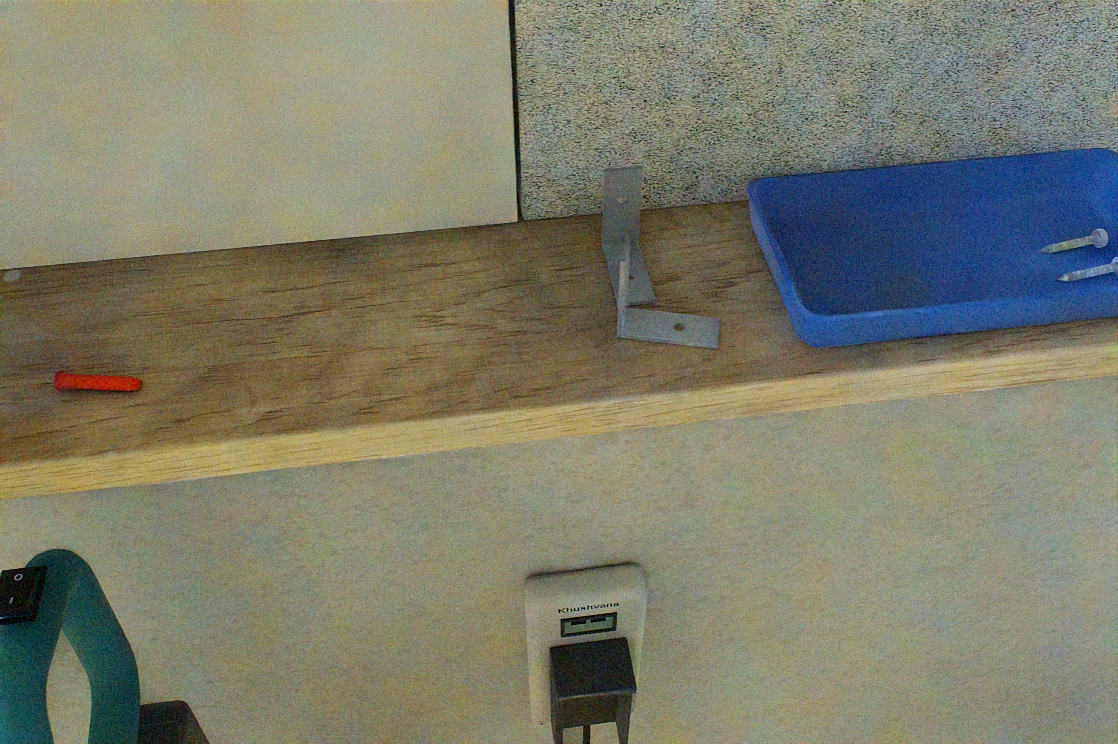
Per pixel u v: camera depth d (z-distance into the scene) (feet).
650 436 2.283
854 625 3.029
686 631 2.916
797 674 3.201
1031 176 1.573
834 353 1.381
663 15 1.358
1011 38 1.457
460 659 2.851
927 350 1.385
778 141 1.526
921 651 3.209
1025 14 1.433
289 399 1.328
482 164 1.482
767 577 2.772
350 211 1.508
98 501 2.180
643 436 2.280
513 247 1.527
